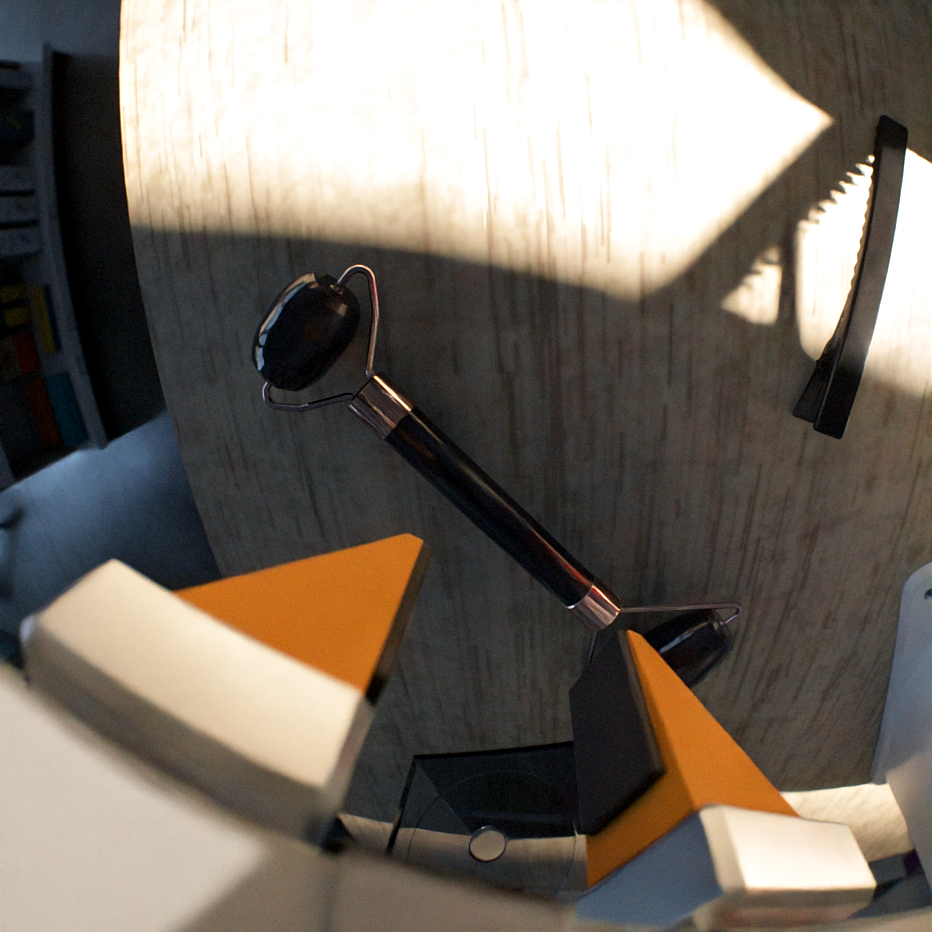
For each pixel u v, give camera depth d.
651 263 0.090
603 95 0.077
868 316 0.077
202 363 0.114
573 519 0.117
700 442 0.104
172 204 0.096
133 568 1.555
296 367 0.092
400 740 0.169
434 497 0.120
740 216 0.082
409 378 0.108
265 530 0.134
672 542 0.116
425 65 0.078
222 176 0.092
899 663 0.118
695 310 0.092
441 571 0.130
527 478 0.115
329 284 0.091
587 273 0.093
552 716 0.150
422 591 0.134
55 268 0.956
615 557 0.120
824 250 0.081
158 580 1.552
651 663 0.065
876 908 0.972
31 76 0.699
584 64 0.074
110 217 0.996
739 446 0.103
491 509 0.102
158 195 0.095
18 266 0.964
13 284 0.939
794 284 0.086
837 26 0.058
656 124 0.077
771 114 0.072
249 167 0.091
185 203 0.096
